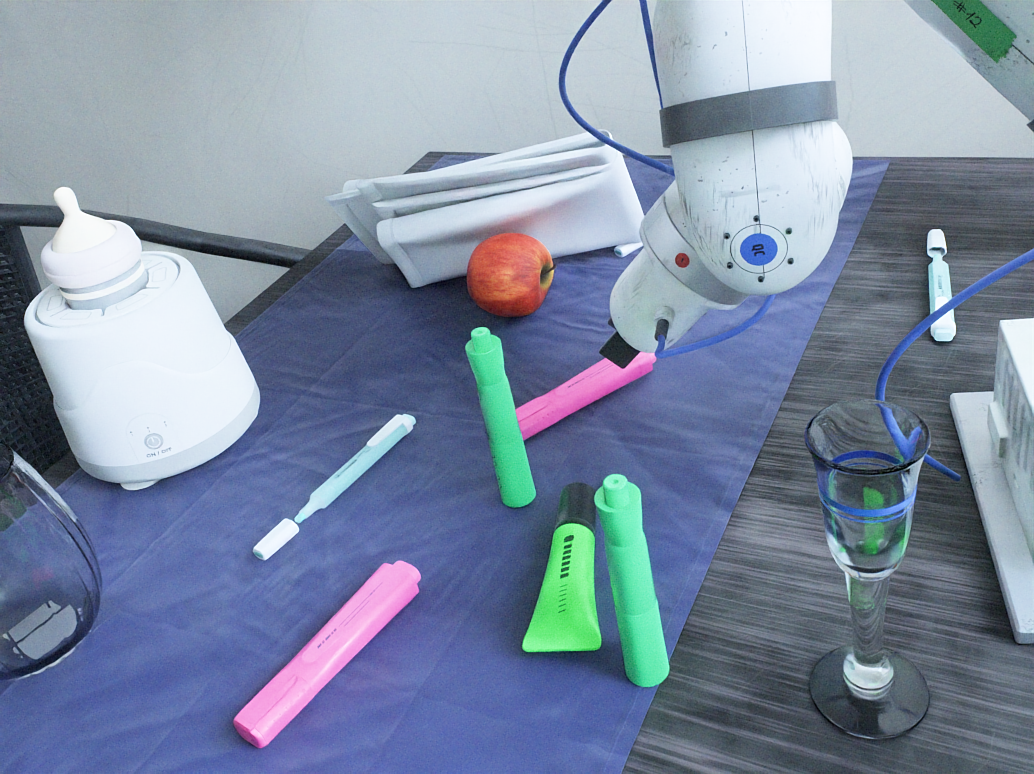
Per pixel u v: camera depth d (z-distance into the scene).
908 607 0.523
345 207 0.839
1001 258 0.769
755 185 0.501
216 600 0.613
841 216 0.861
